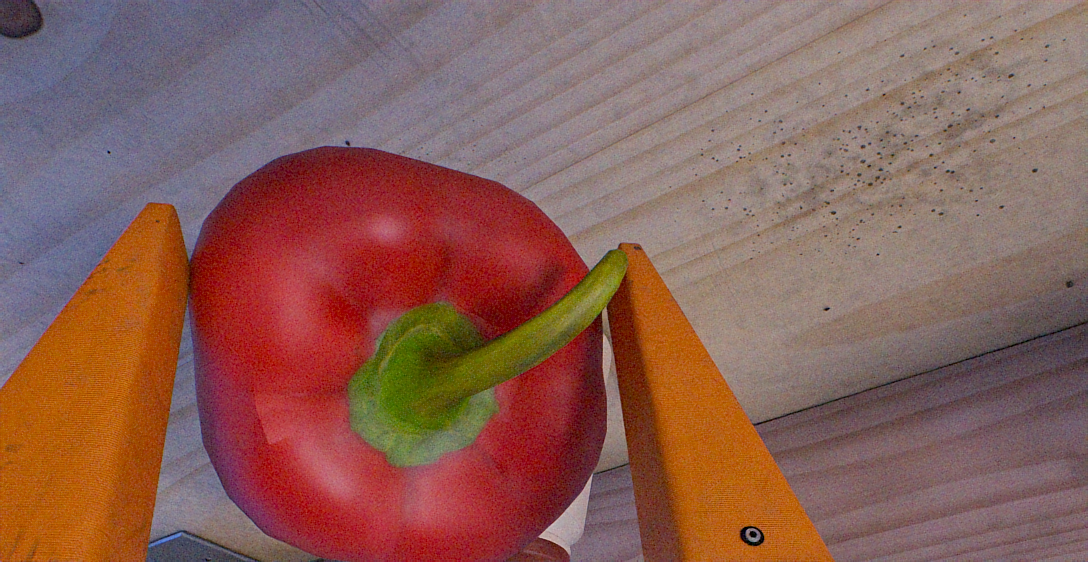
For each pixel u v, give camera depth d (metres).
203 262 0.158
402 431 0.175
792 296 0.356
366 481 0.172
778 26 0.255
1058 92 0.273
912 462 0.385
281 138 0.291
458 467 0.181
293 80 0.272
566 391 0.182
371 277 0.162
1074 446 0.351
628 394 0.169
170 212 0.156
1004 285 0.349
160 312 0.148
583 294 0.155
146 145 0.295
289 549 0.573
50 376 0.131
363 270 0.161
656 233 0.327
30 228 0.328
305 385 0.161
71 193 0.313
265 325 0.155
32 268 0.347
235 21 0.256
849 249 0.333
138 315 0.141
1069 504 0.344
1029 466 0.357
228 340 0.157
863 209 0.315
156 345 0.145
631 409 0.166
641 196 0.311
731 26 0.255
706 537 0.139
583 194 0.311
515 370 0.159
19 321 0.375
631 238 0.329
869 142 0.290
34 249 0.338
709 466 0.147
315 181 0.156
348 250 0.158
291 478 0.166
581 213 0.318
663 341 0.162
